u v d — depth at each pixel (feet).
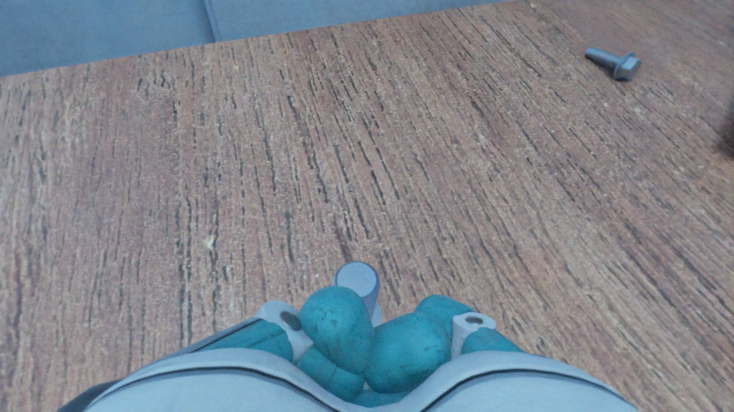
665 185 0.942
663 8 1.538
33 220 0.771
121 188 0.832
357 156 0.933
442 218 0.838
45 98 0.989
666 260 0.810
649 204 0.901
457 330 0.452
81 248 0.741
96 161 0.873
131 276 0.714
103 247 0.746
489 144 0.987
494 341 0.410
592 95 1.144
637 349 0.691
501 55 1.241
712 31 1.451
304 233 0.794
